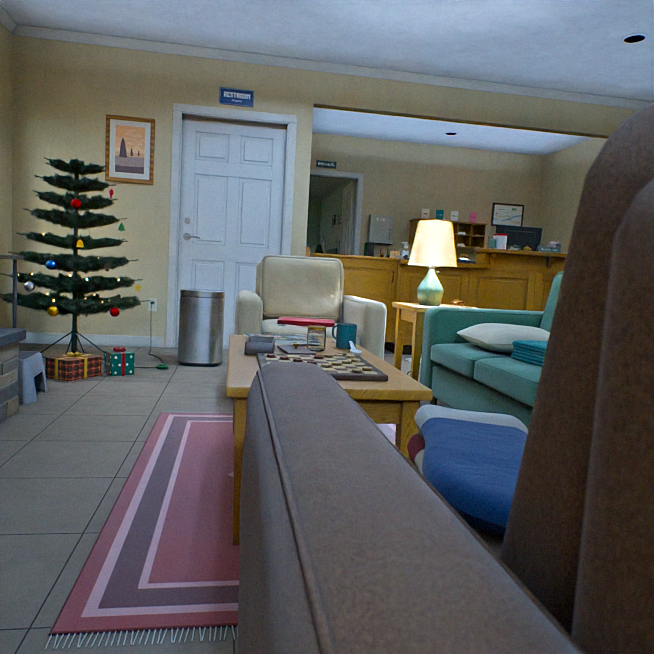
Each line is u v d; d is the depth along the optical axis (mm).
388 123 6706
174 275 4887
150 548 1433
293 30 4271
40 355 3020
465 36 4205
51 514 1604
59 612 1154
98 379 3461
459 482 603
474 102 5170
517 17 3859
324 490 369
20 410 2666
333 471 400
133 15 4170
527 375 1965
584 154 7018
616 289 228
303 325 3208
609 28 3943
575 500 287
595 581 232
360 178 7519
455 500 590
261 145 4979
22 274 4121
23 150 4595
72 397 2974
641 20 3800
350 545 295
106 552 1401
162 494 1773
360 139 7471
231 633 1127
